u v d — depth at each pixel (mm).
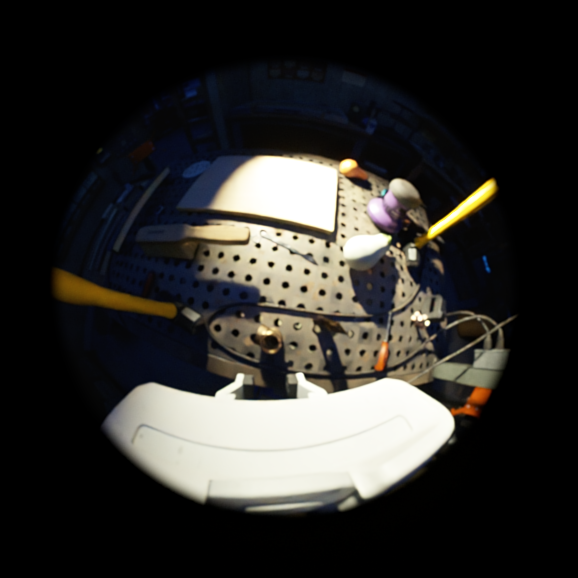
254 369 264
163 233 244
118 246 264
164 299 239
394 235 368
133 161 607
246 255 321
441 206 986
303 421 57
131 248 306
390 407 55
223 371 258
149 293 284
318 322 295
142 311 149
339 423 53
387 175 1283
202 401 64
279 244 330
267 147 1417
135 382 839
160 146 2028
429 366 272
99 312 669
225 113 706
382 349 268
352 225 361
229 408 63
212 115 692
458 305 1273
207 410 57
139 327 260
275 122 815
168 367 950
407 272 339
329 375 262
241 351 272
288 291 307
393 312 308
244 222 343
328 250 336
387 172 1341
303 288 438
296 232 343
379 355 265
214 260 315
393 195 264
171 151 1837
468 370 142
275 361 271
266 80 547
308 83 564
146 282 266
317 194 357
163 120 1780
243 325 285
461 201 816
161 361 955
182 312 237
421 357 280
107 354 846
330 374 262
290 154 441
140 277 292
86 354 606
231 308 292
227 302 294
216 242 253
